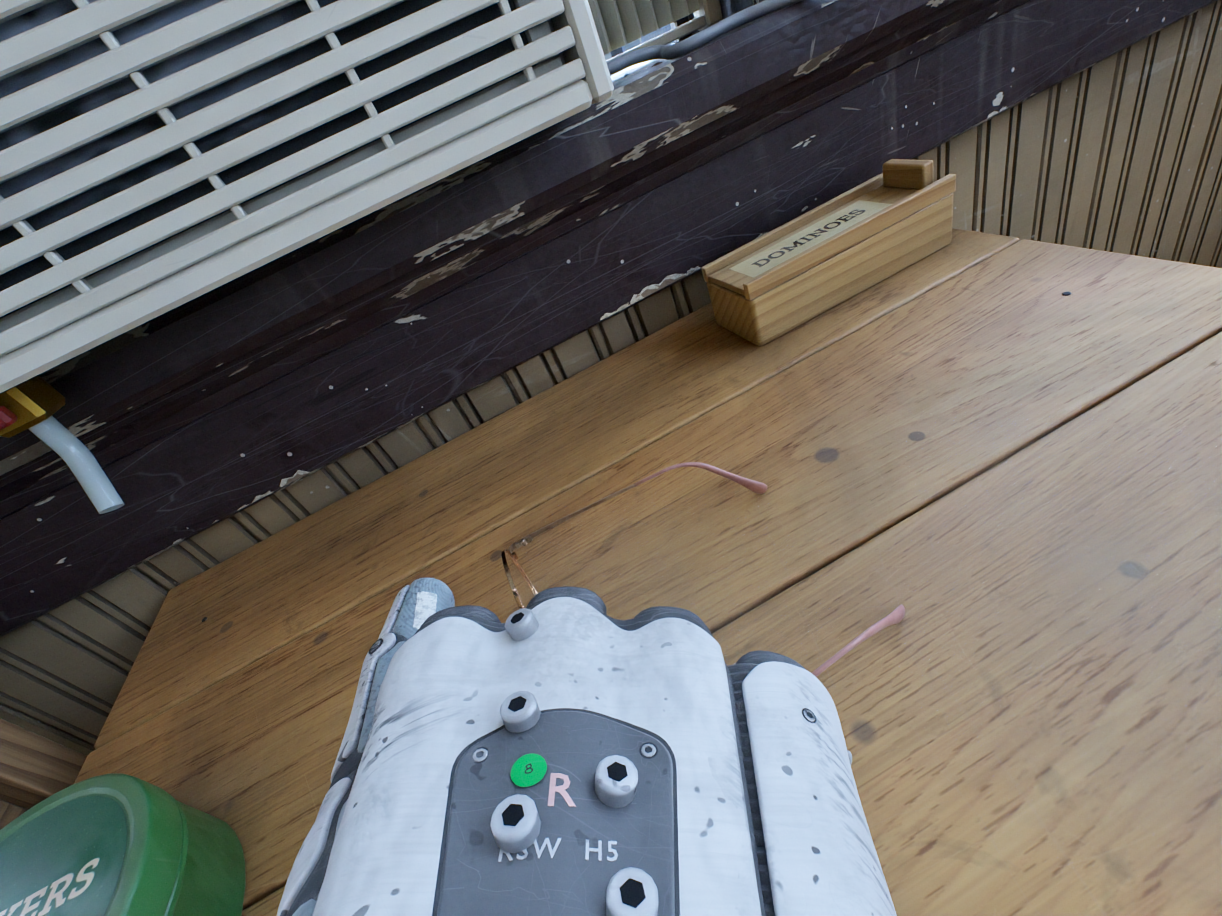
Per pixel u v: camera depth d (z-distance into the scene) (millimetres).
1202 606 174
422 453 458
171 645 371
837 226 393
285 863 220
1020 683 176
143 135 218
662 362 426
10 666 427
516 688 83
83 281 226
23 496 348
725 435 328
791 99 387
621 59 349
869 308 378
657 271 432
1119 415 239
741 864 60
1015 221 562
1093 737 159
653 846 61
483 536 339
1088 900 136
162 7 196
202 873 204
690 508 292
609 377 438
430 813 65
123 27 202
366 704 110
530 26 234
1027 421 255
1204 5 490
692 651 90
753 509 275
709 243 435
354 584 349
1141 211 624
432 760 71
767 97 372
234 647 344
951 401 282
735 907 56
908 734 177
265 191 241
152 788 216
